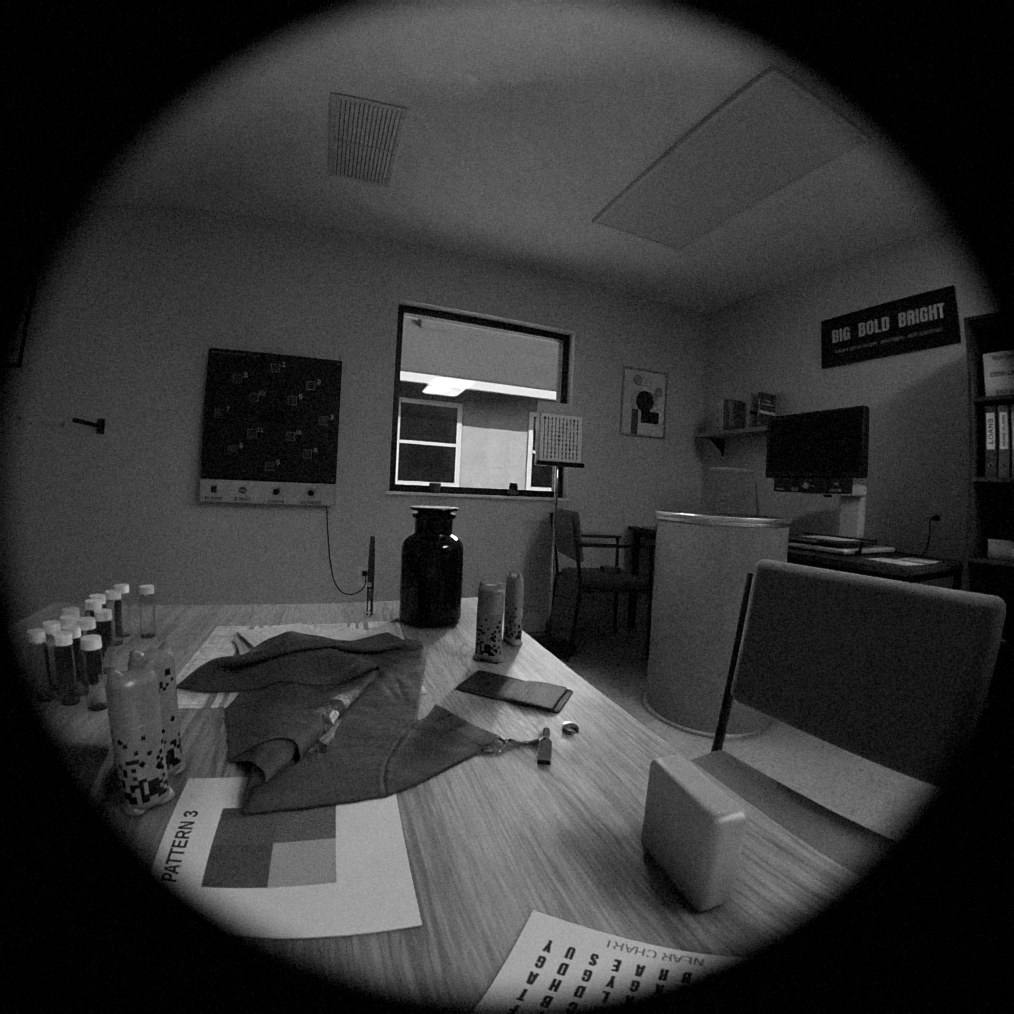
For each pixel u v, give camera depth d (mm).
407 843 280
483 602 612
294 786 322
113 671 260
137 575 2220
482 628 612
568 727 450
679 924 218
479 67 1406
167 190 2035
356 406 2613
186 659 539
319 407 2490
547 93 1518
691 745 1696
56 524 2058
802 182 1849
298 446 2457
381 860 261
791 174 1776
